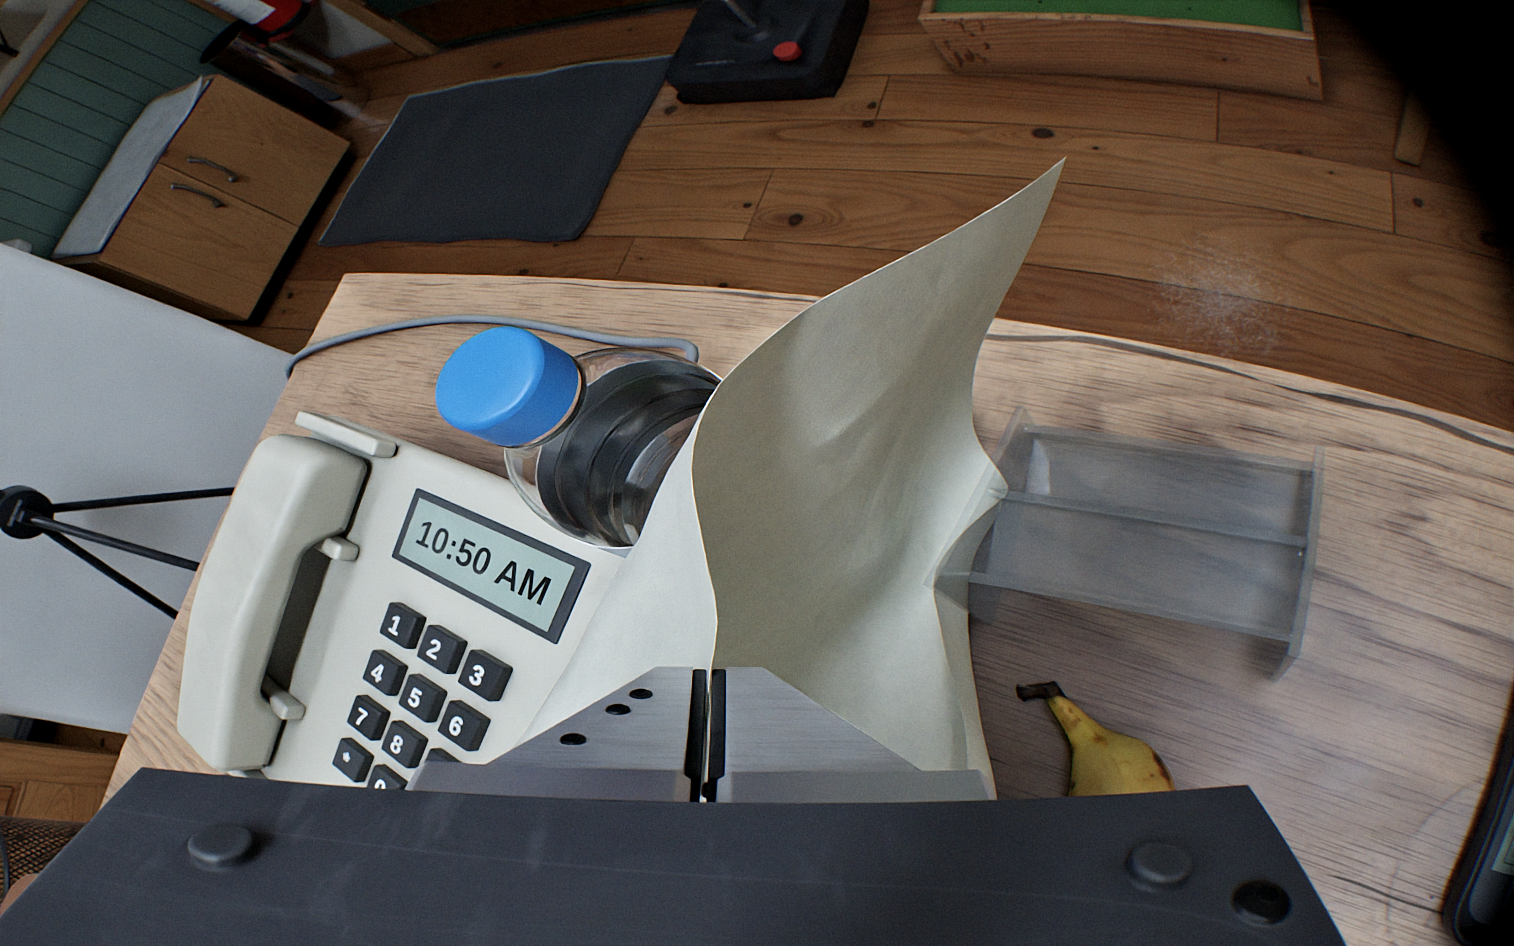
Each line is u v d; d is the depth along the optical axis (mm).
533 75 2024
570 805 86
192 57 2335
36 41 2040
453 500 354
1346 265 814
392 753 362
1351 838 172
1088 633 247
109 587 1120
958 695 202
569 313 426
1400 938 148
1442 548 171
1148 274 1027
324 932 71
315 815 87
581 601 307
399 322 498
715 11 1582
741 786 99
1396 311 760
